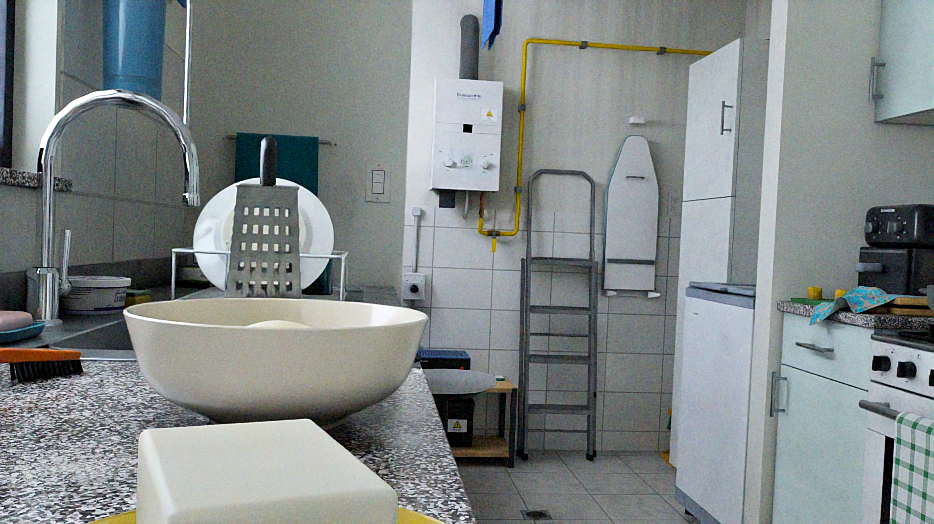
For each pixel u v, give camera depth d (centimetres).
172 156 206.7
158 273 193.7
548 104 394.5
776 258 242.6
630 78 398.7
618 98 398.4
